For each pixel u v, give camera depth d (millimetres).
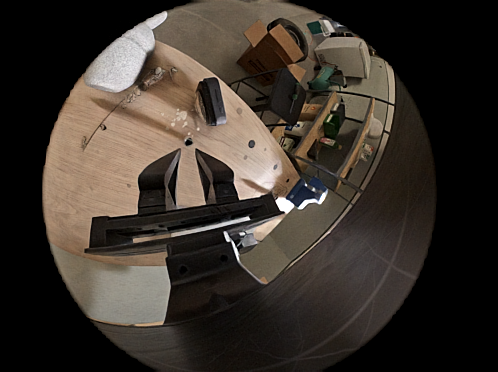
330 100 566
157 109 92
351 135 673
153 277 250
